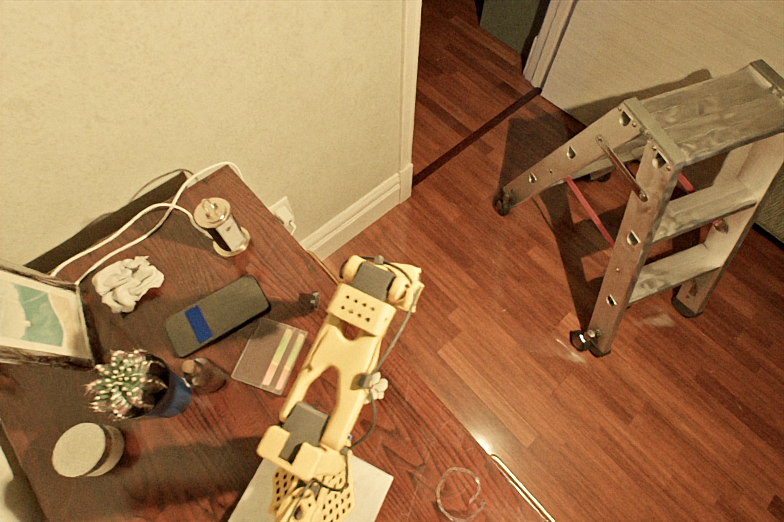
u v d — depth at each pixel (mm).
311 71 997
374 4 990
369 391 366
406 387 628
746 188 1215
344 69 1066
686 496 1333
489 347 1531
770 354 1542
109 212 881
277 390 620
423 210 1785
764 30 1310
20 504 561
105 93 718
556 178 1390
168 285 692
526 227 1759
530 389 1468
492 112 2041
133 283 677
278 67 925
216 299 673
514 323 1573
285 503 486
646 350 1539
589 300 1620
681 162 952
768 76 1072
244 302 672
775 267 1701
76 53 650
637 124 1012
